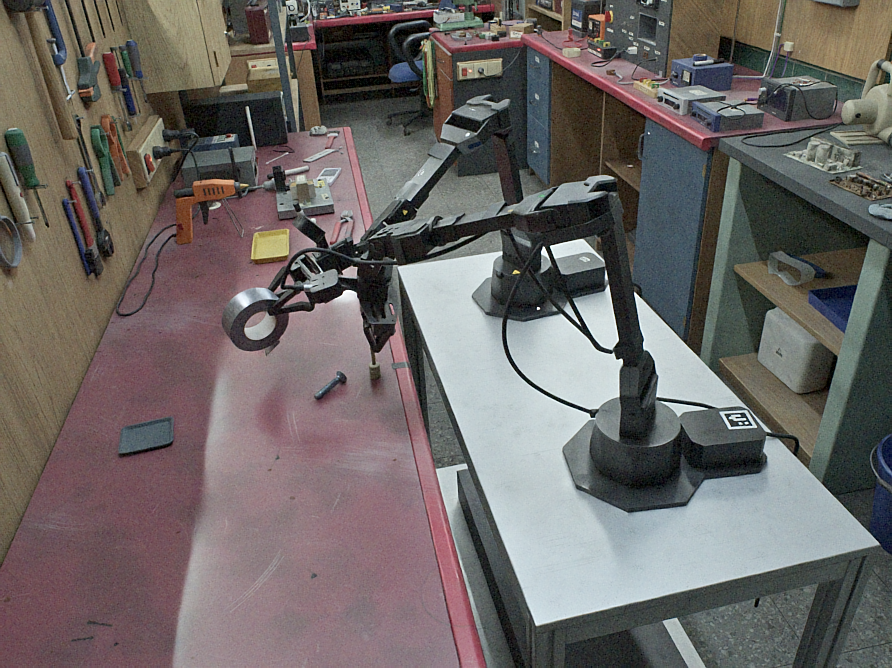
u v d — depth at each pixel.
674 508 1.028
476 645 0.809
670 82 2.959
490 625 1.632
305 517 0.994
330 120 6.091
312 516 0.995
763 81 2.513
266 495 1.036
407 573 0.901
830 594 1.008
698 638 1.735
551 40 3.968
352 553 0.934
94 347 1.414
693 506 1.029
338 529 0.971
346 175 2.224
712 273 2.605
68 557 0.958
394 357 1.326
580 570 0.945
